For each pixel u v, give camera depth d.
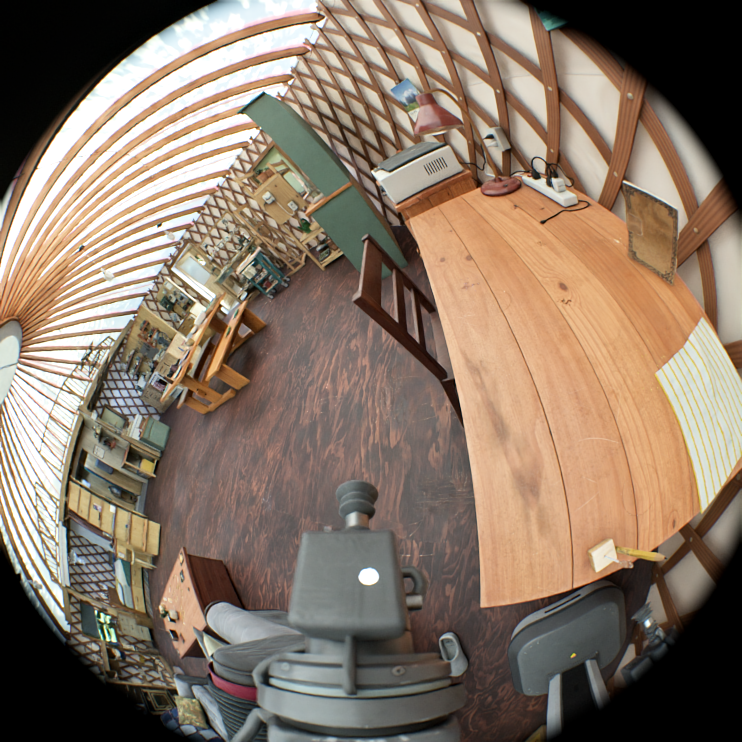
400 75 0.664
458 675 0.431
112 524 2.079
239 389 2.867
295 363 2.347
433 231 0.718
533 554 0.217
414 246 2.264
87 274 2.067
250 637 0.497
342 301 2.452
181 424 3.924
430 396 1.343
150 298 4.866
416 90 0.705
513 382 0.355
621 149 0.156
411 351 0.709
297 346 2.502
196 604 0.901
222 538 1.691
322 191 1.572
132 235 2.561
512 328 0.400
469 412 0.375
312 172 1.442
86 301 2.497
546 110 0.304
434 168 0.764
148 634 1.325
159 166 1.528
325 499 1.368
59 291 1.471
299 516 1.400
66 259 1.248
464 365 0.423
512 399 0.343
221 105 1.075
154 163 1.345
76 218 0.860
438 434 1.203
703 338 0.122
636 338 0.243
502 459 0.309
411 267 2.091
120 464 3.622
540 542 0.221
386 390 1.542
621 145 0.144
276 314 3.415
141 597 2.002
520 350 0.373
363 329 2.000
